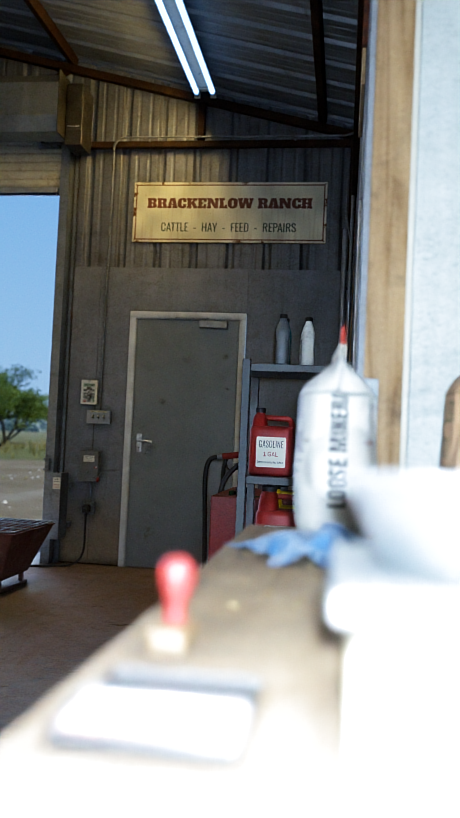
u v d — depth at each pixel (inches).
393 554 18.92
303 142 252.27
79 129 249.67
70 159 258.16
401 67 68.92
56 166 259.02
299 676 23.82
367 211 68.79
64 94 249.16
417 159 68.38
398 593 16.67
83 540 251.65
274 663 25.08
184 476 252.16
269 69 233.38
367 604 16.18
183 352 254.03
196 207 258.56
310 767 17.20
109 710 18.59
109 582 226.00
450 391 56.95
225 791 15.85
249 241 255.54
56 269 256.73
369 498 19.08
